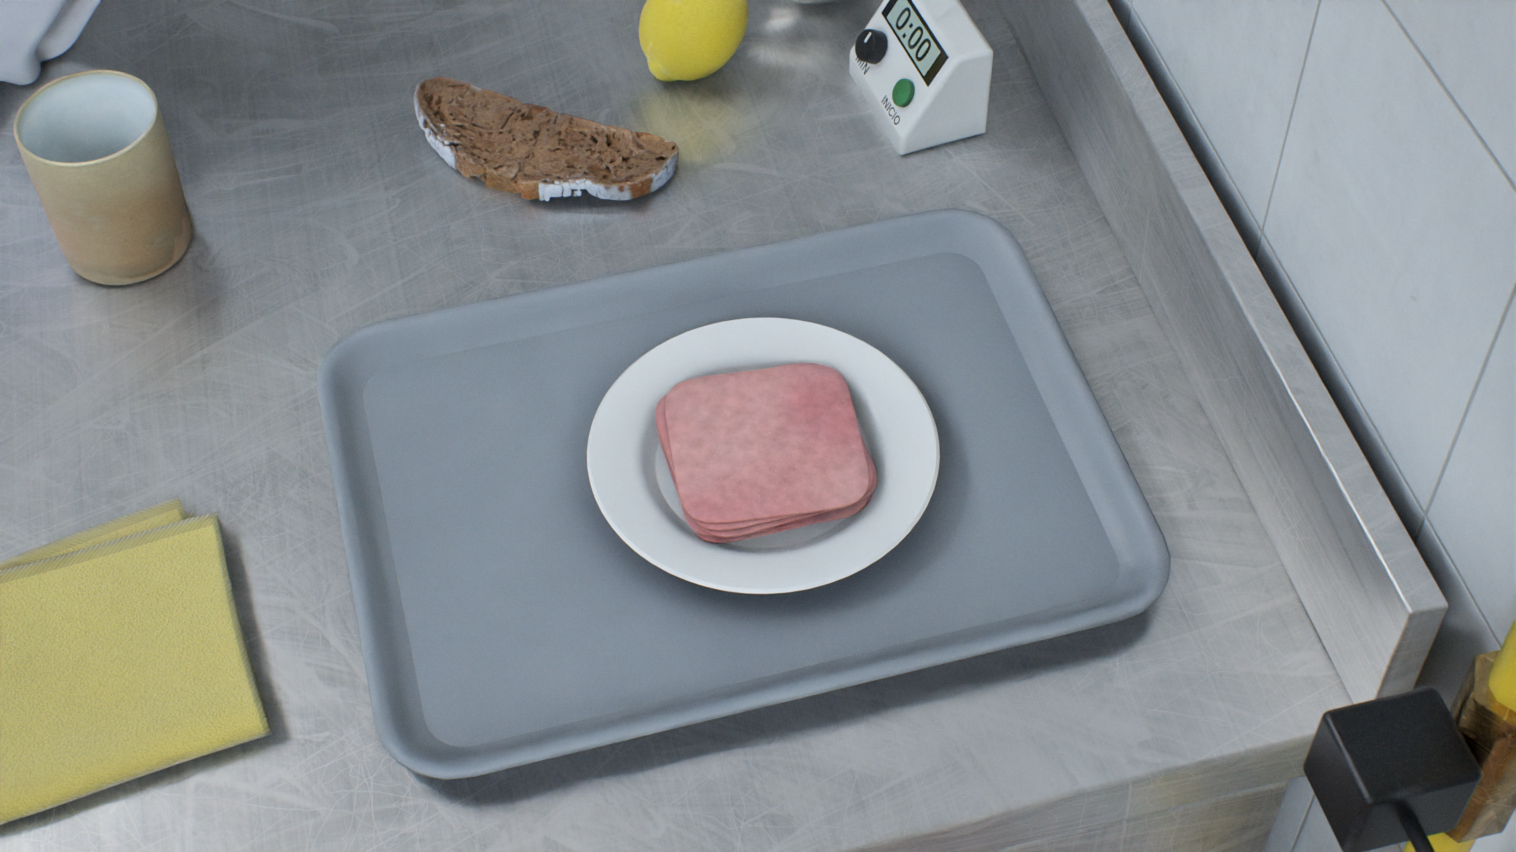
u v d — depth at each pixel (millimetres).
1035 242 1237
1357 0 962
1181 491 1115
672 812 992
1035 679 1039
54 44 1340
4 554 1093
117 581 1066
